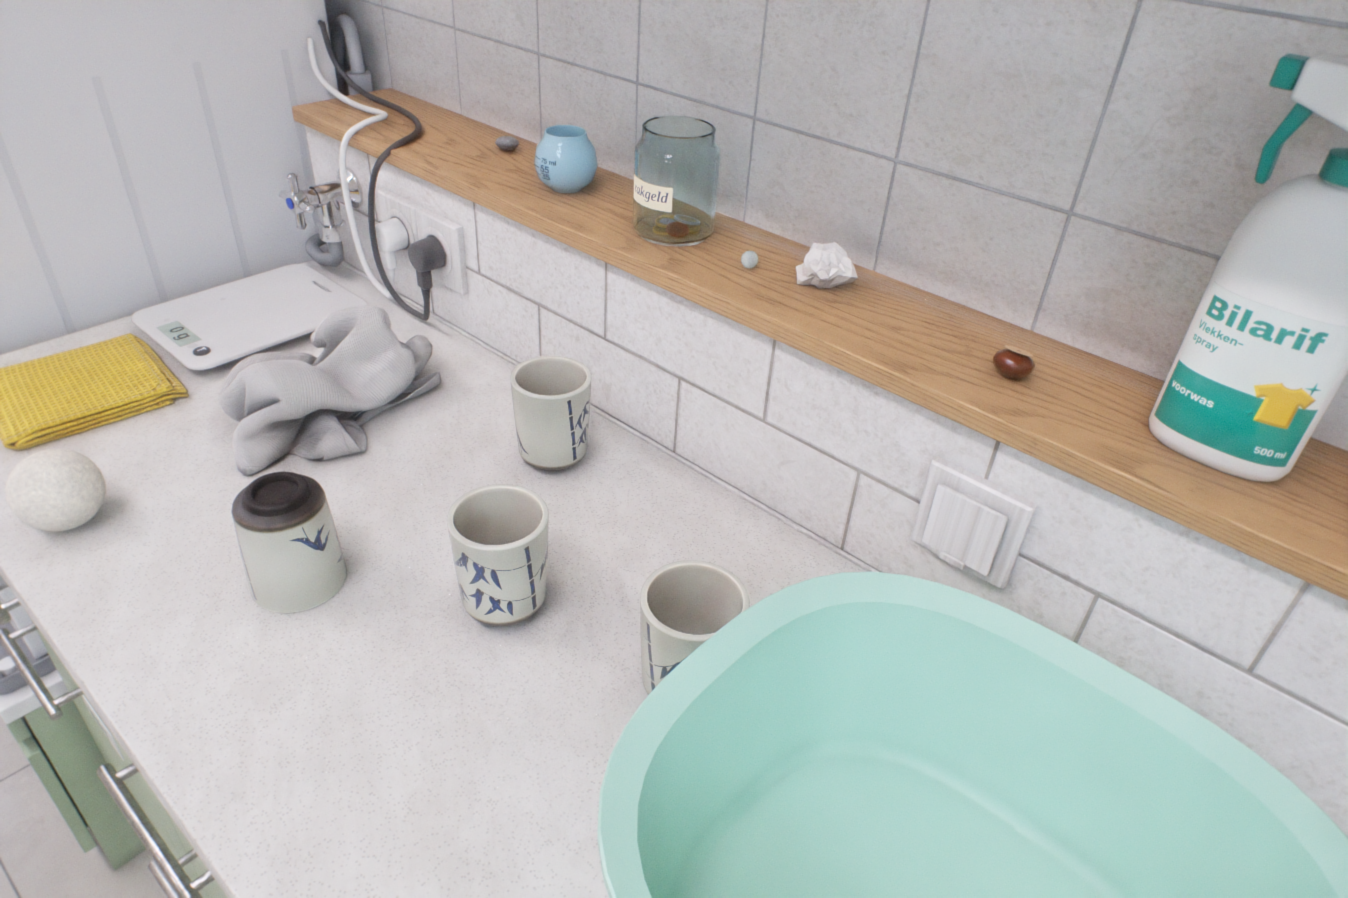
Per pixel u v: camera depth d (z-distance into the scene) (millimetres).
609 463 885
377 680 658
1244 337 538
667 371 855
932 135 719
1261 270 519
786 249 836
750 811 584
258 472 844
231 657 668
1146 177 627
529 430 828
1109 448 599
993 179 701
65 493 731
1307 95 482
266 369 814
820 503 789
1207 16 566
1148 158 621
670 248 824
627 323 865
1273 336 527
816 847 567
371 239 1038
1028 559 667
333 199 1091
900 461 710
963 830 582
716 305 759
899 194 760
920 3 683
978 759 595
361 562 755
